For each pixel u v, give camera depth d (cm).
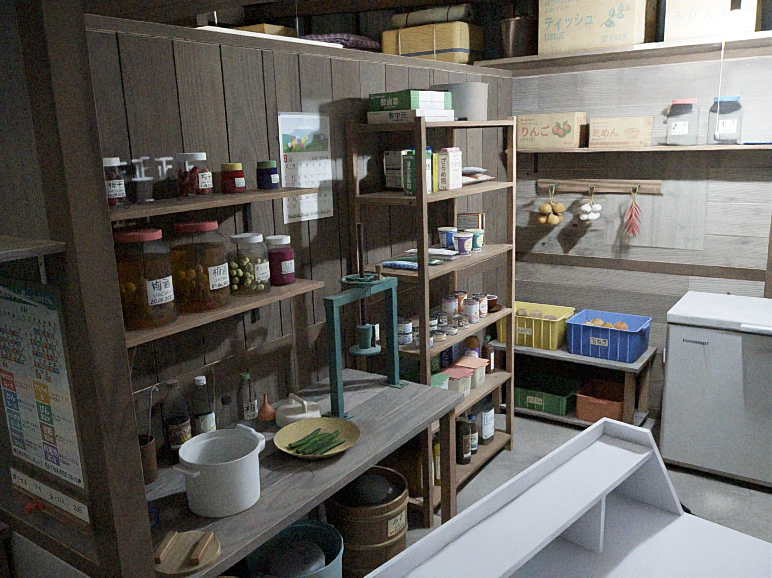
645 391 392.9
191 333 225.3
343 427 231.0
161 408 218.4
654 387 397.2
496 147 401.3
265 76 241.3
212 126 223.9
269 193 217.0
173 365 220.5
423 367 282.4
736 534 163.7
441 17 395.6
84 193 123.2
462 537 139.0
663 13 363.1
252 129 238.7
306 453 214.0
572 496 152.9
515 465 351.9
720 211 357.3
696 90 352.1
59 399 136.7
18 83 122.7
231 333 240.4
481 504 143.9
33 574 164.2
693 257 369.9
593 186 384.6
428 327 279.3
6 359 147.0
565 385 421.2
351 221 288.6
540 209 396.7
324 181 273.6
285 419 236.2
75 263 123.5
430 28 387.2
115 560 138.0
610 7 326.4
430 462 292.6
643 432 175.2
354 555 255.1
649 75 363.7
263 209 247.2
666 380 332.9
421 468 303.5
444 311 325.9
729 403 317.8
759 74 334.0
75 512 141.6
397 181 298.7
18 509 161.8
